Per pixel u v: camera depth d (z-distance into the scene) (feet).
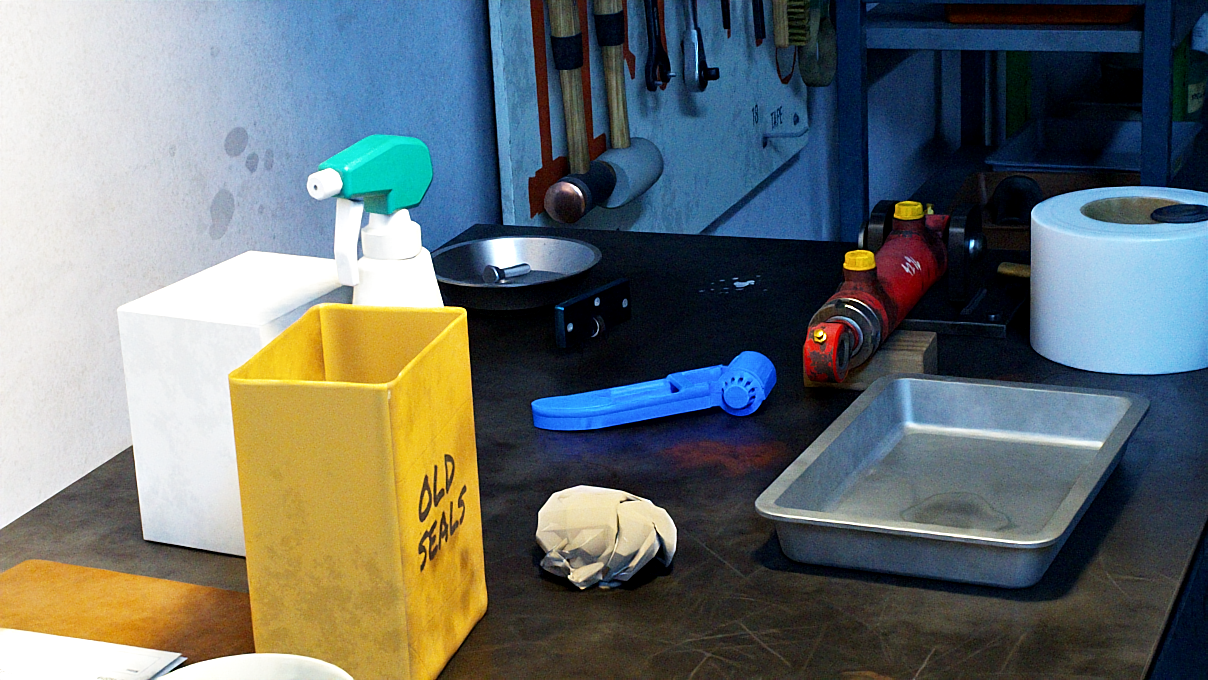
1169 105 10.948
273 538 4.442
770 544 5.129
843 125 11.490
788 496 5.079
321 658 4.496
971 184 12.351
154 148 6.249
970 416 5.646
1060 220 6.101
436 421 4.543
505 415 5.979
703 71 9.305
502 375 6.271
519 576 5.036
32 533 5.407
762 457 5.616
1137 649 4.575
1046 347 6.161
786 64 10.862
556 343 6.322
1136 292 5.961
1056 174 12.416
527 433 5.849
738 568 5.018
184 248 6.415
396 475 4.349
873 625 4.727
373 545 4.392
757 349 6.366
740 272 7.043
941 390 5.665
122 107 6.101
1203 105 17.122
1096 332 6.028
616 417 5.826
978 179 12.515
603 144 8.850
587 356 6.383
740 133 10.320
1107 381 5.993
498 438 5.826
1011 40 11.208
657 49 8.922
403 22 7.530
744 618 4.785
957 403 5.654
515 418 5.955
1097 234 5.971
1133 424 5.327
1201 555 5.417
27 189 5.750
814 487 5.211
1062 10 11.192
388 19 7.433
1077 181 12.393
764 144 10.624
